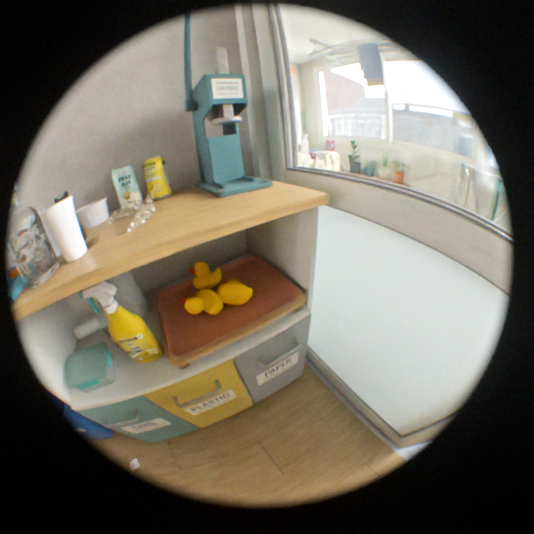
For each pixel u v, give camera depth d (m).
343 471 0.383
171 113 0.456
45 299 0.161
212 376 0.435
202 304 0.449
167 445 0.522
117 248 0.243
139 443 0.497
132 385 0.344
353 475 0.351
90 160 0.387
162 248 0.241
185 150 0.536
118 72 0.293
